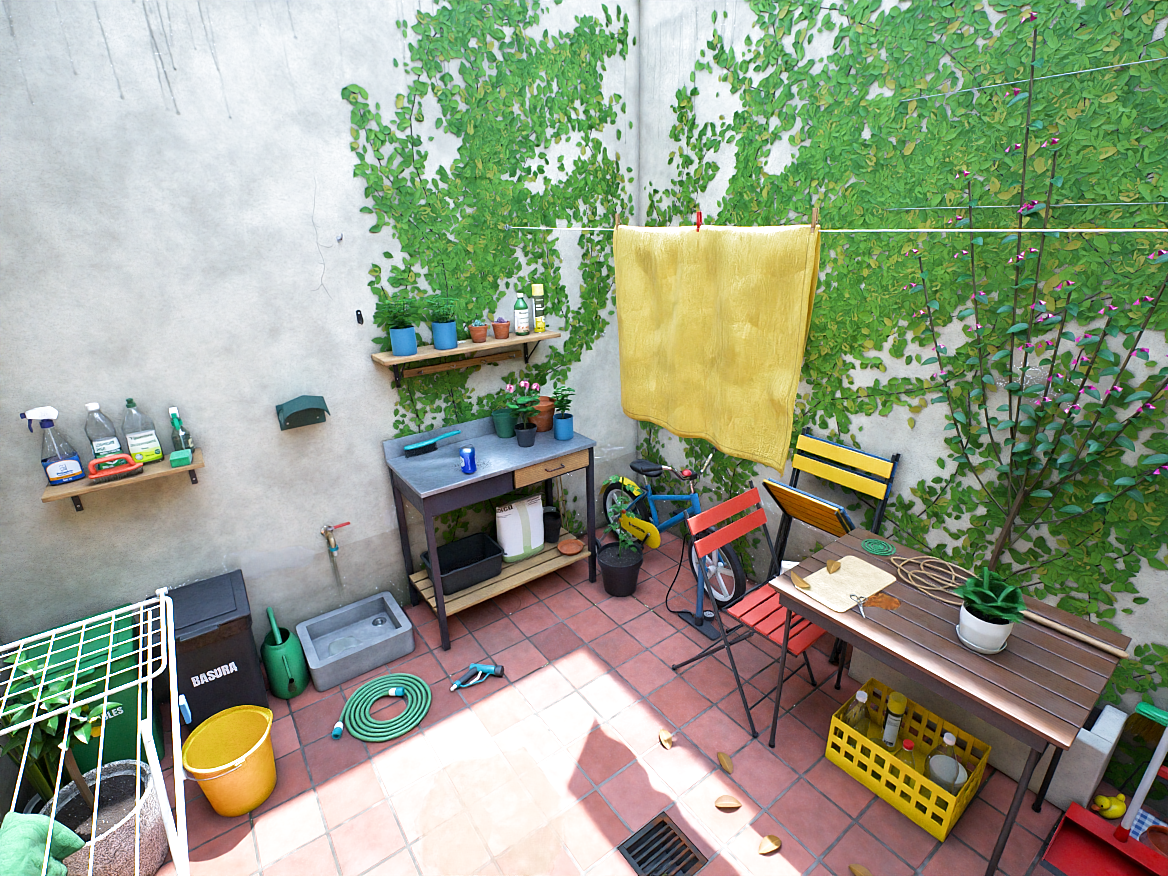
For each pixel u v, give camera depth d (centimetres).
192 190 195.6
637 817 184.5
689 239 174.2
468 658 255.1
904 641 156.2
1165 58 140.8
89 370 192.5
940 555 218.8
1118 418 166.0
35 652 189.0
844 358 232.7
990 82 171.7
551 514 312.6
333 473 251.9
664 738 211.4
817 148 220.9
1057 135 161.9
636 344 204.1
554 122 267.1
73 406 192.6
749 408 170.4
